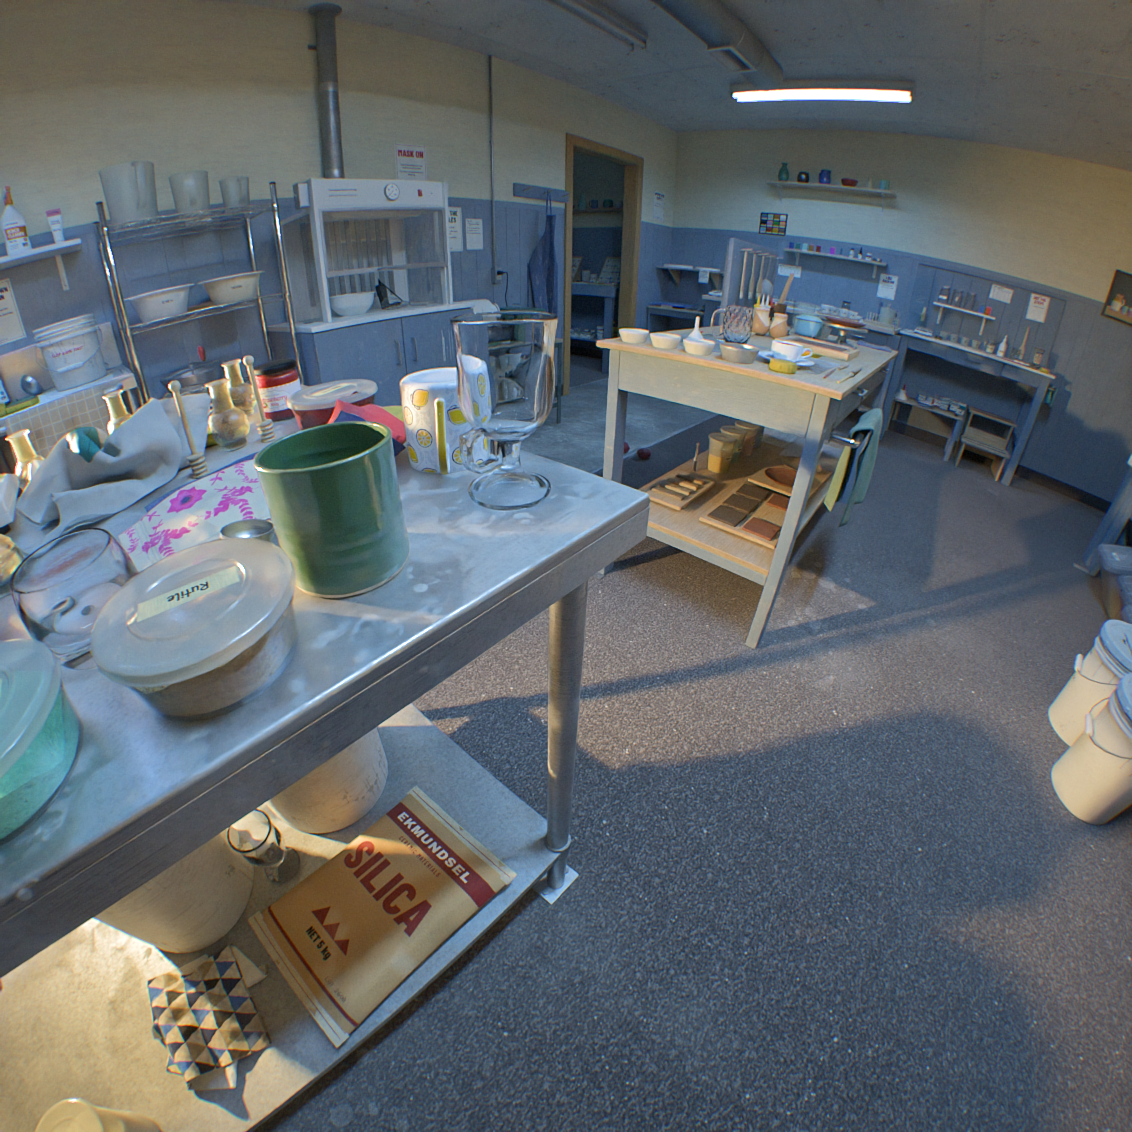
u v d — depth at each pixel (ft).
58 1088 1.128
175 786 0.583
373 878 2.171
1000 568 6.275
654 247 13.399
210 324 6.116
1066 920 2.219
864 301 11.014
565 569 1.161
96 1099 1.155
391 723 3.328
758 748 3.948
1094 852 2.572
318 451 1.027
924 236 9.093
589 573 1.258
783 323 5.428
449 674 0.982
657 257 13.721
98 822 0.511
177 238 5.153
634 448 9.748
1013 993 1.946
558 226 10.380
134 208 4.511
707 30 4.594
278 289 6.669
